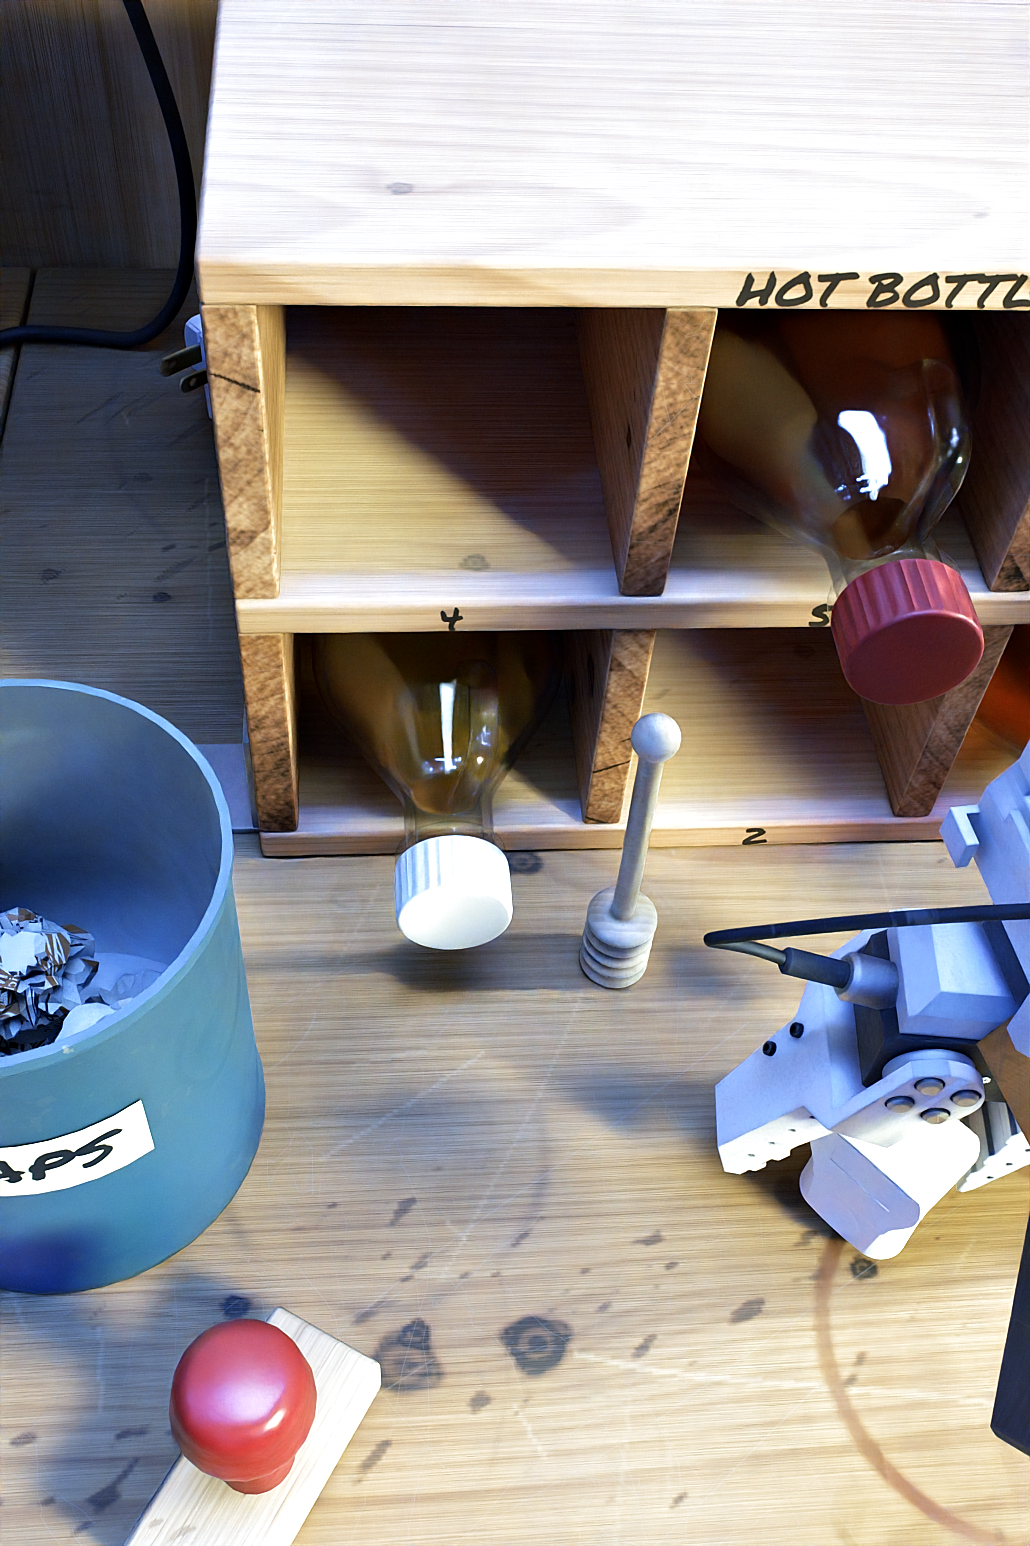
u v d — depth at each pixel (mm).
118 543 559
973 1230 413
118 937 440
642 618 403
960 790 493
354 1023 441
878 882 484
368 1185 411
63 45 592
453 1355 385
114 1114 330
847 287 328
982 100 371
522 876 477
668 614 403
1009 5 404
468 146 344
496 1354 385
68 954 384
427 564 401
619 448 392
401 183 333
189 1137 362
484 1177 414
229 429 347
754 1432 377
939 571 338
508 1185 413
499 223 325
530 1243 404
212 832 360
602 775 456
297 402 440
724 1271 402
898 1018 331
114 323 641
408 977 452
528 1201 411
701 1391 383
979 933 333
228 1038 361
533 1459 370
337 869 475
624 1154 421
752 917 473
